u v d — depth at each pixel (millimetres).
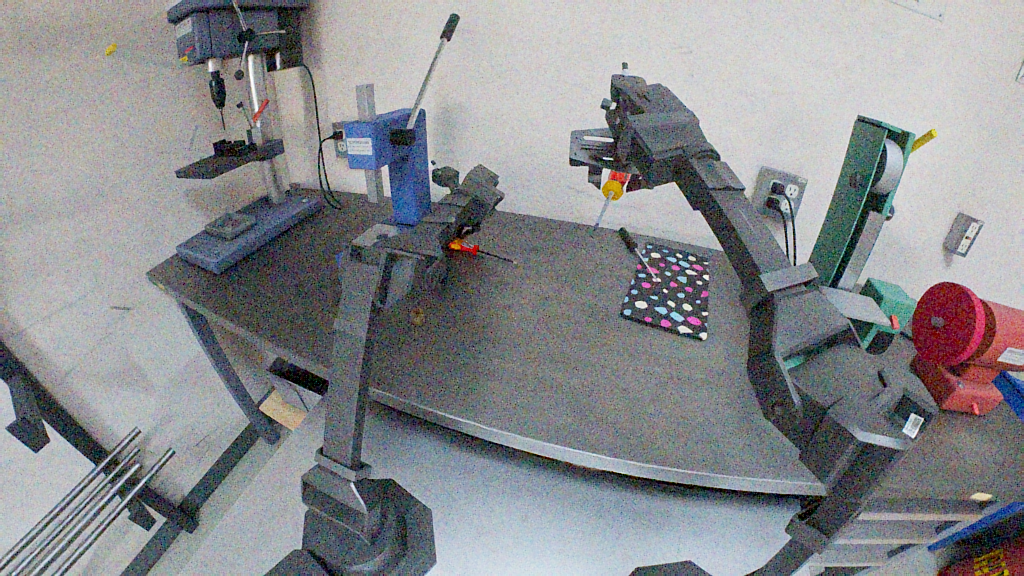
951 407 332
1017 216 413
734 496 458
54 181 422
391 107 944
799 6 486
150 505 655
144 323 717
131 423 662
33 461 377
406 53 845
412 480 509
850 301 359
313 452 530
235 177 971
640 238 878
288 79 988
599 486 505
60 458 442
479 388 482
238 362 1095
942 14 334
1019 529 427
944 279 592
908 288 660
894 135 289
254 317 581
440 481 512
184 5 459
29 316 397
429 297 655
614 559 399
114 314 621
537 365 520
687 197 265
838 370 154
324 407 616
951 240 525
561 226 921
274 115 1057
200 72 727
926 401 108
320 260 760
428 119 932
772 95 617
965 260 538
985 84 347
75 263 502
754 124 668
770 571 165
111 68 477
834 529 126
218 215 937
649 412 443
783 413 155
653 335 574
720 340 558
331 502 342
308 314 599
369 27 827
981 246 498
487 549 419
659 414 439
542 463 545
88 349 545
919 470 276
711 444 390
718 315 617
